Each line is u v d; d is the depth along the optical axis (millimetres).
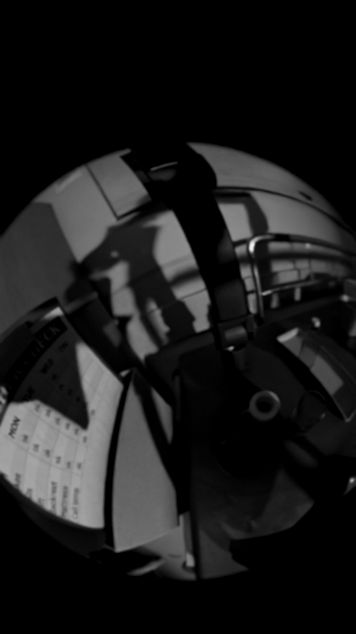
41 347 84
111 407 161
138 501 93
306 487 68
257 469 137
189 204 76
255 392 233
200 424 235
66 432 85
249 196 168
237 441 185
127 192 151
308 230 185
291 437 143
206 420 237
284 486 93
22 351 57
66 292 240
